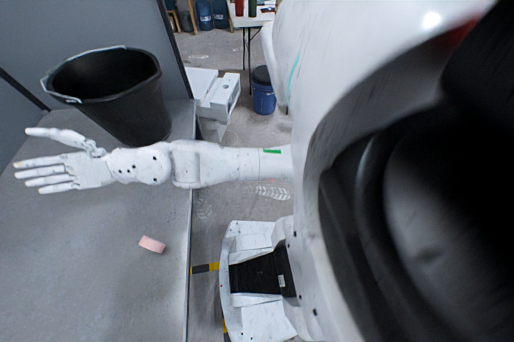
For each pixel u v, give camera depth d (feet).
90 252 1.675
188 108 2.831
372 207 0.176
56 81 1.736
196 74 4.519
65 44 2.092
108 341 1.341
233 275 2.356
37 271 1.583
